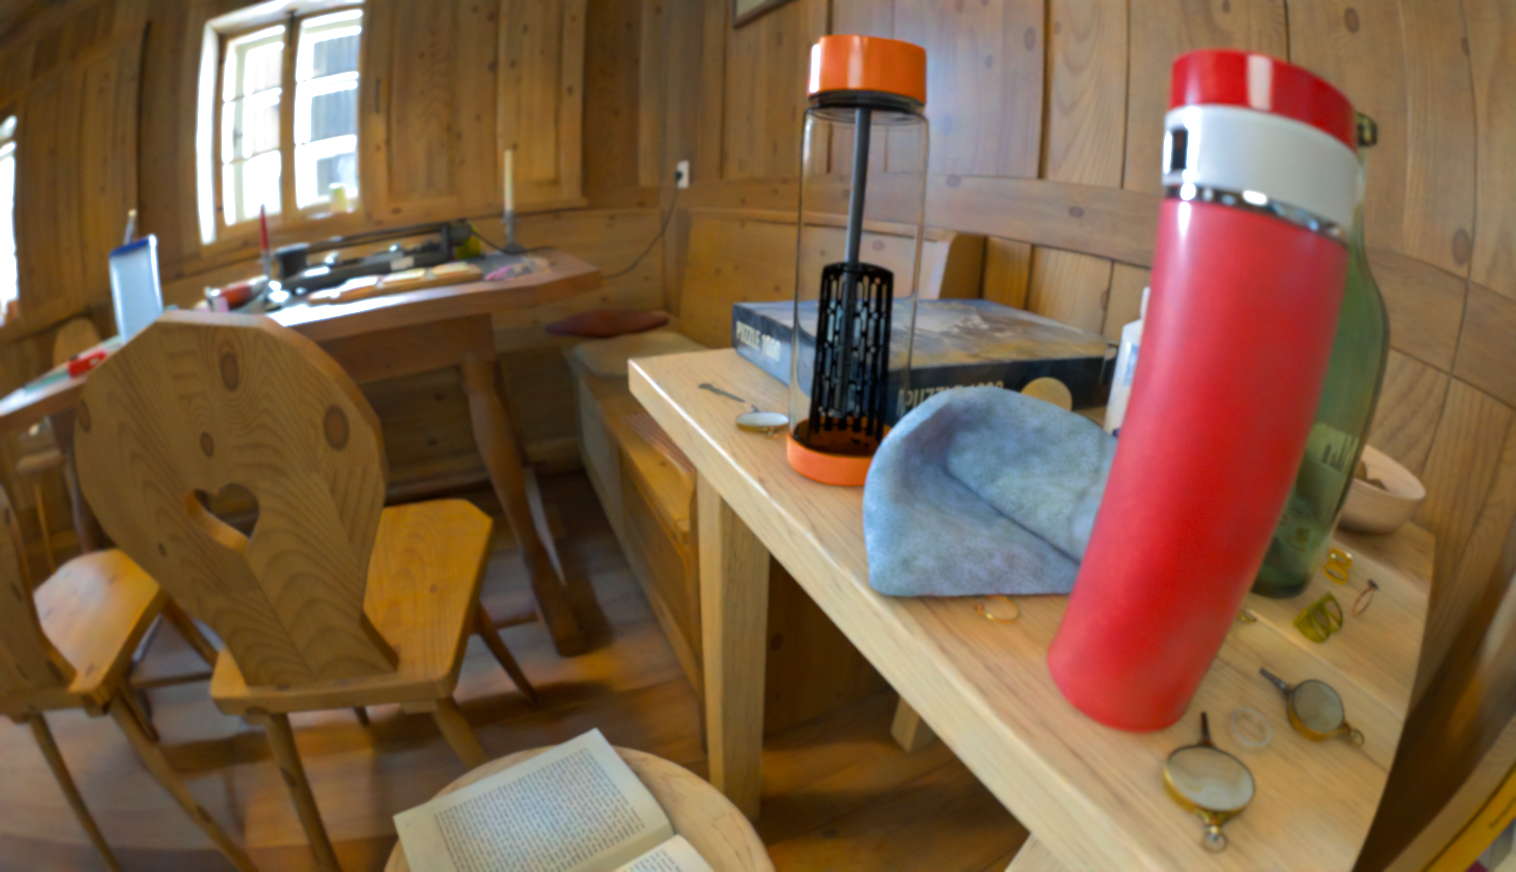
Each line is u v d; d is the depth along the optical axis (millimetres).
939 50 775
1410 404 313
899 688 244
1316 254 101
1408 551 270
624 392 1313
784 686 979
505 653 929
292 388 334
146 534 318
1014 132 691
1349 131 85
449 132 1630
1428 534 291
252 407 324
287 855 612
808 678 1000
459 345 953
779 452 394
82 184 883
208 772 688
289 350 319
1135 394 162
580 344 1728
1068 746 174
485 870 319
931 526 258
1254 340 118
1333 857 103
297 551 398
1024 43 623
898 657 242
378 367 894
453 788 406
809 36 1054
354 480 392
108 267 1090
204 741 746
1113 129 563
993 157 749
